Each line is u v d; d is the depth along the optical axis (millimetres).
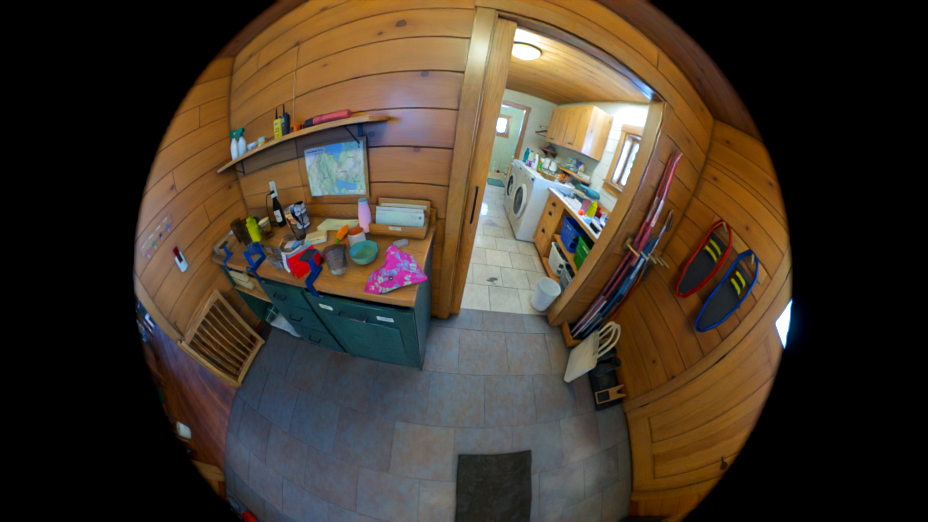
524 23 275
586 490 547
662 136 450
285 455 478
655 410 697
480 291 1913
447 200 918
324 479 487
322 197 859
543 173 2107
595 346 1195
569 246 1906
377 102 559
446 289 1358
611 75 677
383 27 268
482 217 3122
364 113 588
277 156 631
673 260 878
